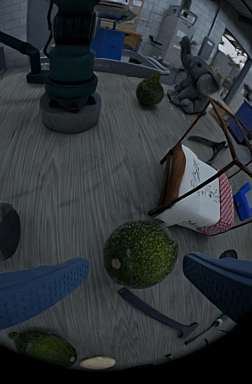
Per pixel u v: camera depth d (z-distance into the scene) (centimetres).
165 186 20.0
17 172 21.0
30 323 5.5
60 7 10.4
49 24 14.3
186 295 11.3
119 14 39.5
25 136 25.8
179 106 46.8
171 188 17.7
